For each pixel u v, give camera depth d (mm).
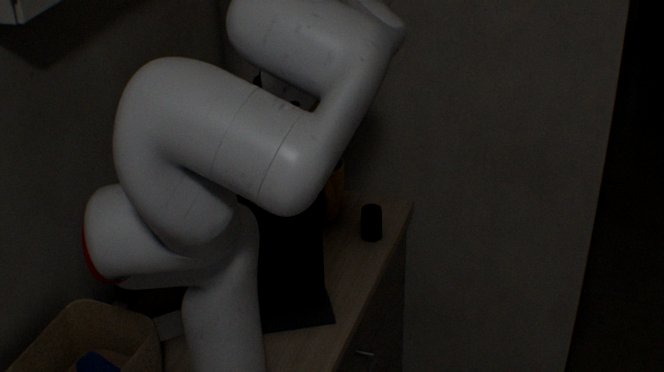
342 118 639
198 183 693
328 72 670
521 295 1594
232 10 682
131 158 641
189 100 620
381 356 1502
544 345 1646
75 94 1100
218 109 620
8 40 947
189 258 792
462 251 1583
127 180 654
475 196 1502
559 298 1567
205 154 628
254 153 619
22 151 1015
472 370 1751
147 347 1054
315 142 622
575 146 1376
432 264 1625
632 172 3090
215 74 636
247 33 677
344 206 1473
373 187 1568
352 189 1587
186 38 1365
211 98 622
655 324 2387
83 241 845
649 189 2990
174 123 623
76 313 1126
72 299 1181
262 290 1175
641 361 2263
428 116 1441
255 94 635
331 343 1186
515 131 1400
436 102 1420
